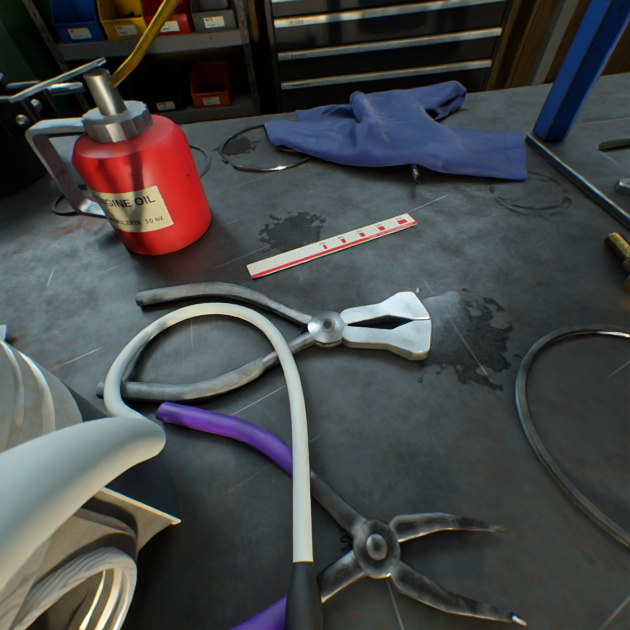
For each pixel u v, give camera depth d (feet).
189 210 0.897
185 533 0.508
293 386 0.597
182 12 5.385
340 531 0.497
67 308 0.830
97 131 0.740
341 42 4.722
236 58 6.060
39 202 1.171
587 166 1.037
